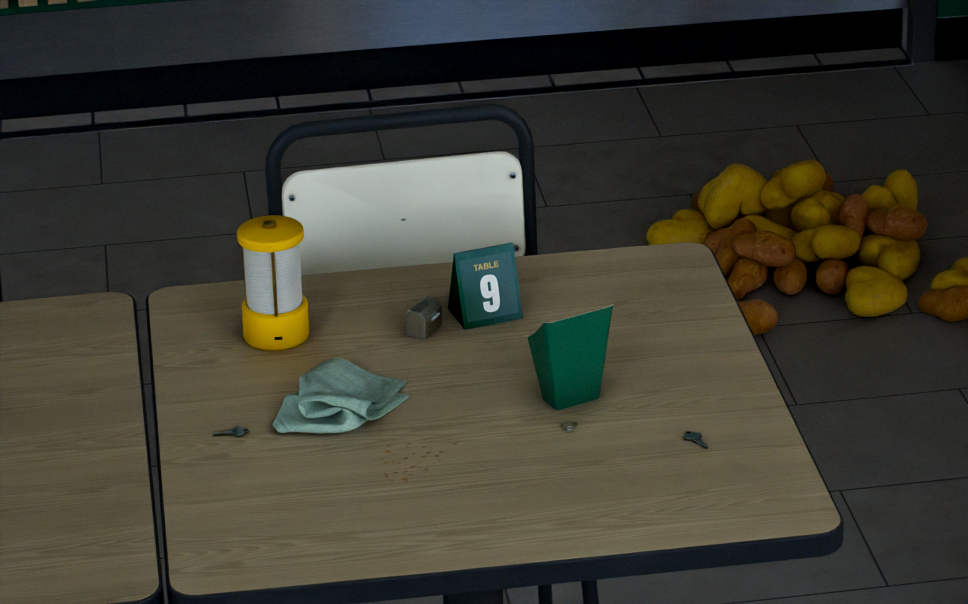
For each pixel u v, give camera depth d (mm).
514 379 3483
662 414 3395
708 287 3695
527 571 3106
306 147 6088
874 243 5462
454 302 3653
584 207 5779
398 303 3676
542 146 6060
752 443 3327
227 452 3339
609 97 6293
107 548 3153
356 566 3107
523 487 3251
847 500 4720
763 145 6037
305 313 3574
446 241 4048
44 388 3492
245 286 3589
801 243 5418
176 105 6316
